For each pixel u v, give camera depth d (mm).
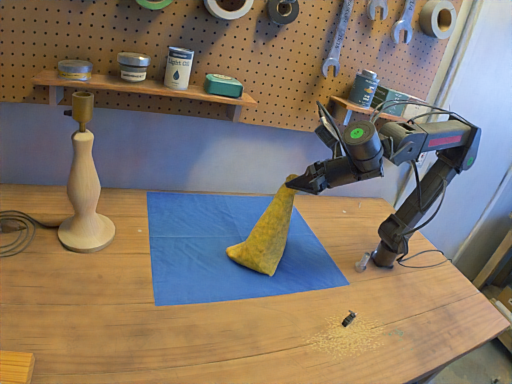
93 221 599
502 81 1135
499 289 2062
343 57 817
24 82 573
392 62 876
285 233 695
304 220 915
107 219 665
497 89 1149
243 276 653
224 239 745
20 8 491
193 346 477
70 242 570
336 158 596
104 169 781
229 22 671
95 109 691
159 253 644
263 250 660
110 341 438
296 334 552
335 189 1115
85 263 557
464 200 1516
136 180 832
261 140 903
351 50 812
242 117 817
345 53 812
